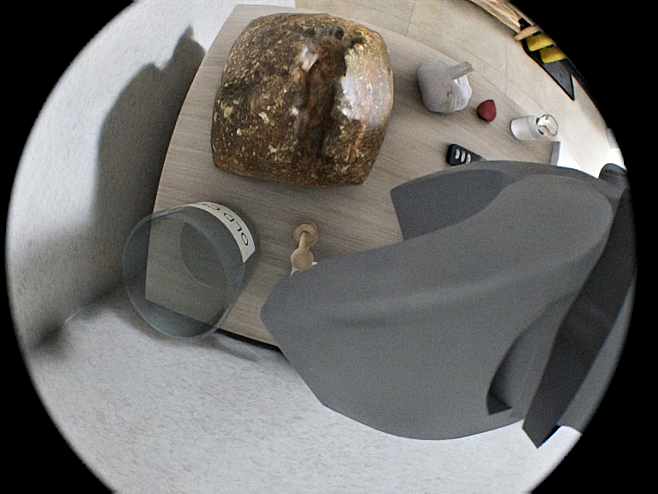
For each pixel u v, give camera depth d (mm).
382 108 166
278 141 163
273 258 256
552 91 875
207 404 179
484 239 51
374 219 250
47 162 102
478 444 187
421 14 805
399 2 786
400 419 75
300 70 137
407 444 189
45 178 106
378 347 57
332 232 252
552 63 798
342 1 793
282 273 260
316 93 150
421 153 234
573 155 984
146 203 306
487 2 652
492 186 90
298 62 133
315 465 152
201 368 218
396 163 237
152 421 134
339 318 58
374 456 171
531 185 62
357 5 801
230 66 147
